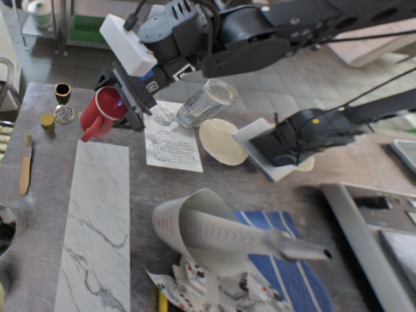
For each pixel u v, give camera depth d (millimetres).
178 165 486
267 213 418
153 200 439
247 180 463
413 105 264
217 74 229
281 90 1733
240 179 465
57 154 503
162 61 243
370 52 1796
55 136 532
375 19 173
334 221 409
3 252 317
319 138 351
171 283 320
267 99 1670
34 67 1871
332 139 341
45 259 374
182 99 1661
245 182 460
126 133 539
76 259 374
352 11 163
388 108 286
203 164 487
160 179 466
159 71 261
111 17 209
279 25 177
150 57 177
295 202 433
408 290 301
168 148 513
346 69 1914
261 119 556
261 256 347
